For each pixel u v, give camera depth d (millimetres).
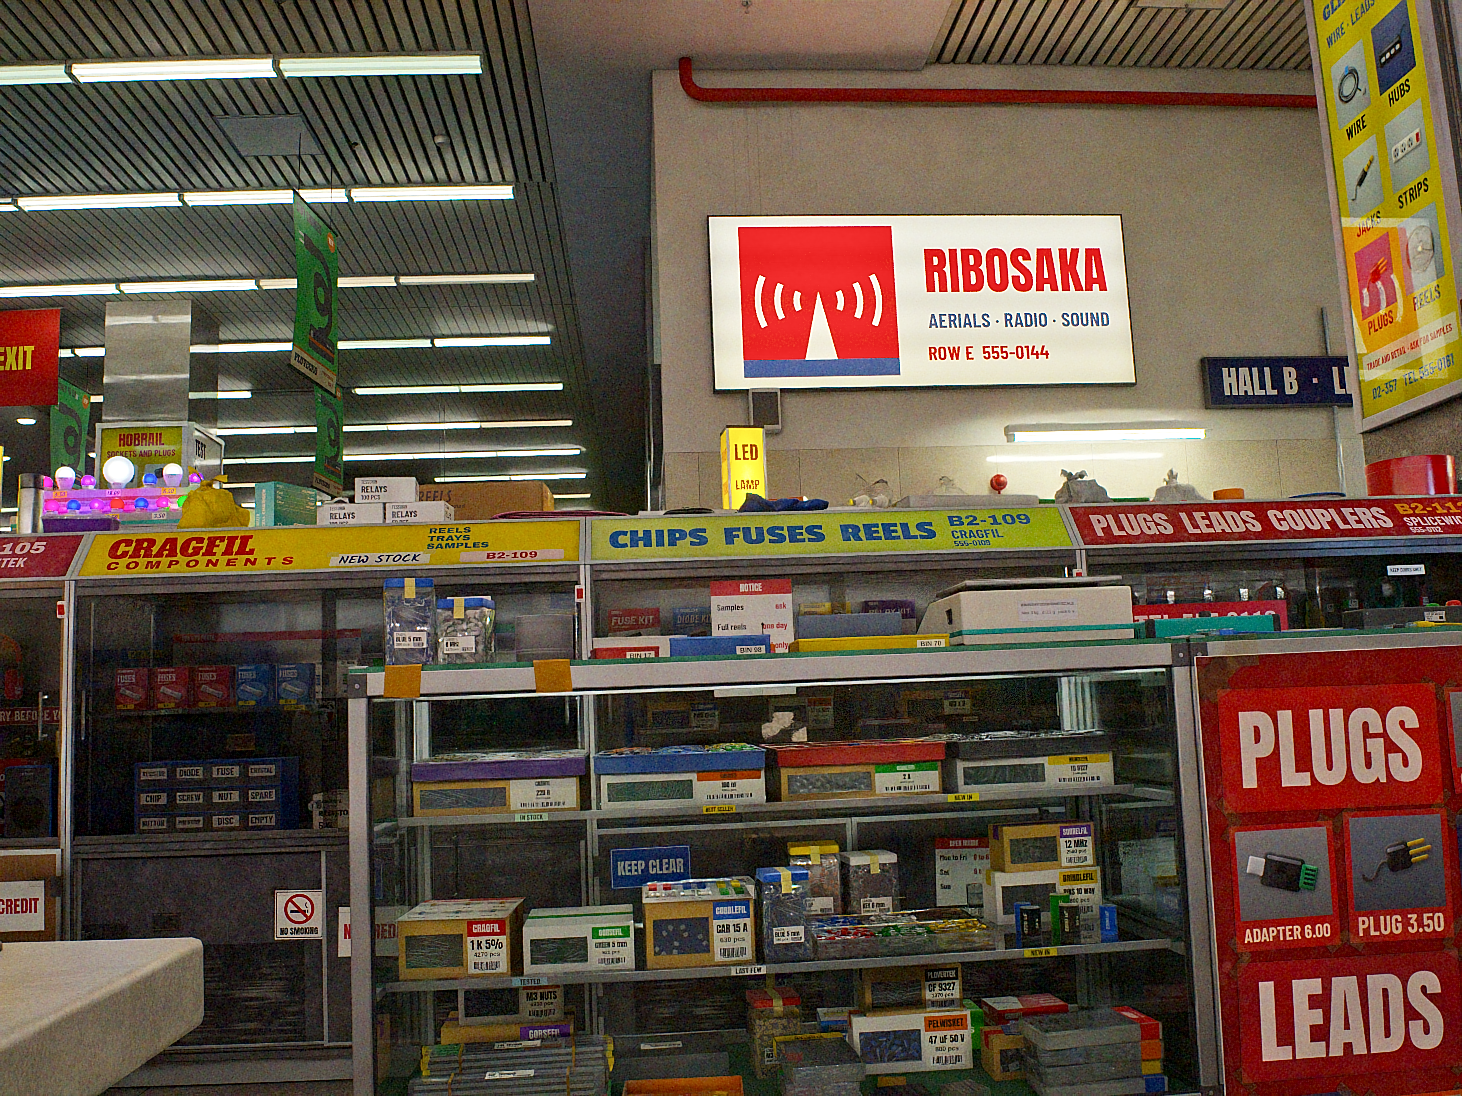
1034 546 3275
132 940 435
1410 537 3347
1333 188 4868
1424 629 1749
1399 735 1719
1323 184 7882
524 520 3290
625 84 7805
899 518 3343
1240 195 7827
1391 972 1676
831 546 3251
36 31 6897
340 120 8191
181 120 8059
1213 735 1701
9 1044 301
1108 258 7640
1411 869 1696
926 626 2033
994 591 1817
